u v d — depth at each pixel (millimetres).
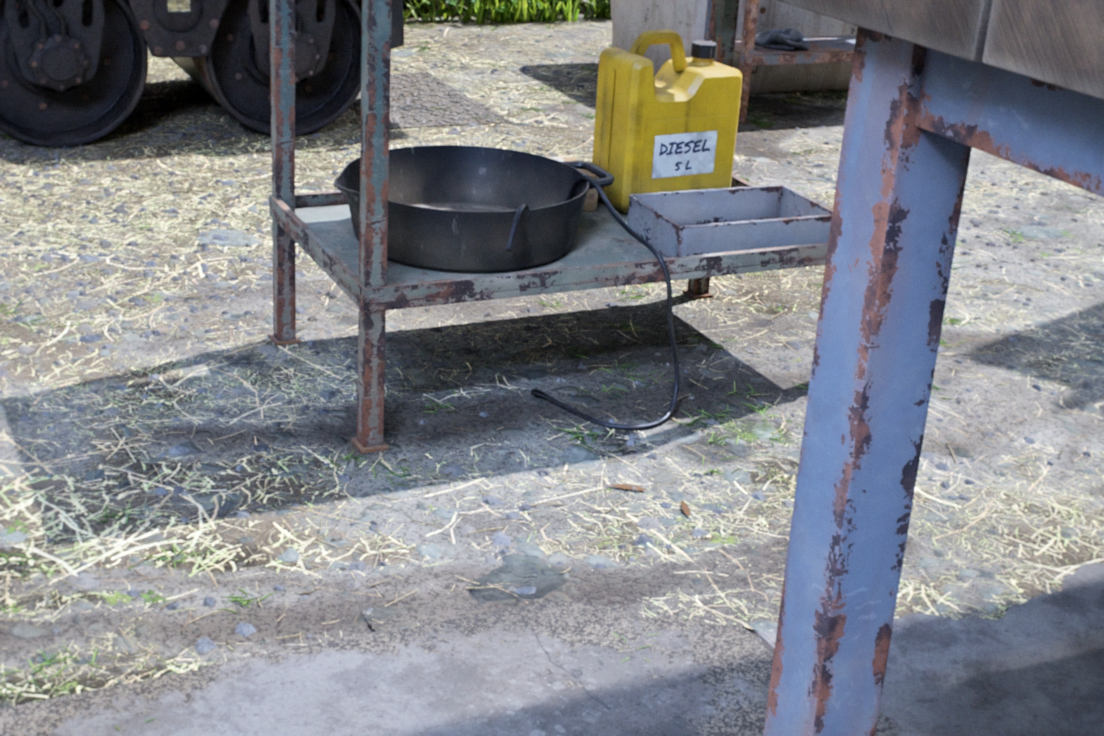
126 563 1847
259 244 2978
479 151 2500
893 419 869
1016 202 3587
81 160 3442
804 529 918
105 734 1533
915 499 2129
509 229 2190
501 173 2502
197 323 2578
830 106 4425
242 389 2328
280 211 2398
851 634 919
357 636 1721
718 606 1825
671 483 2131
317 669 1657
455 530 1970
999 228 3376
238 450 2146
